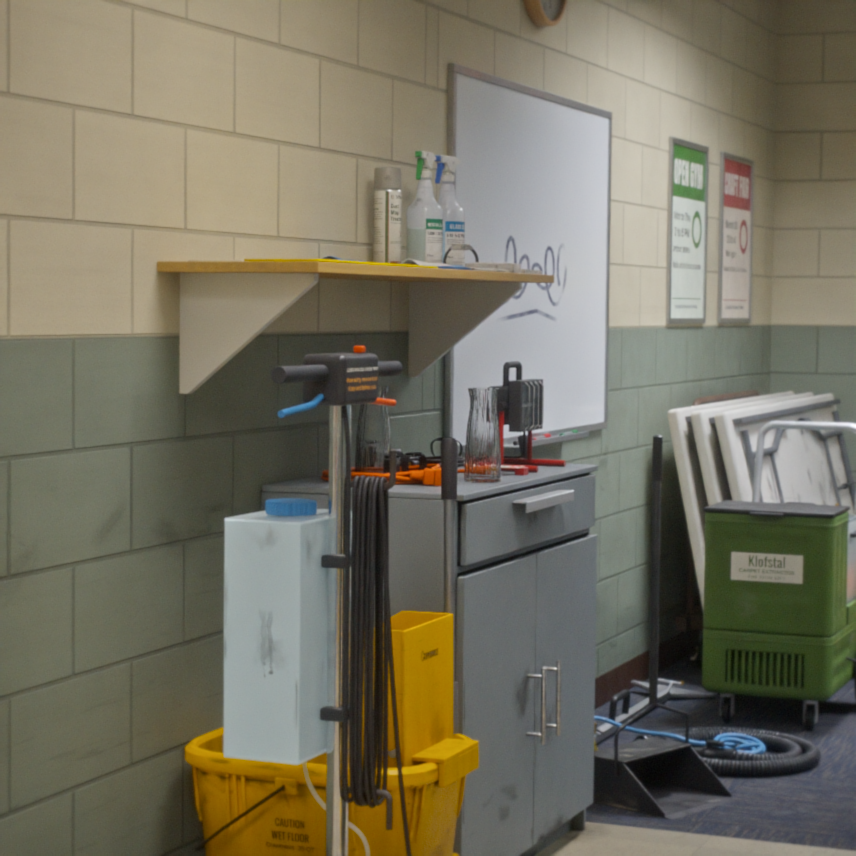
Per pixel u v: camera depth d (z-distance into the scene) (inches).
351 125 185.95
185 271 153.48
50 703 142.78
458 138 209.00
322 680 137.37
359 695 135.84
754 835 197.97
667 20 280.17
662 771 218.62
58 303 142.08
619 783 207.89
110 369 148.72
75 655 145.59
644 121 271.59
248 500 169.54
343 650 136.94
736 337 321.98
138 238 151.79
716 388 311.40
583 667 194.74
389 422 196.16
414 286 199.29
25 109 137.58
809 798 213.24
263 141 169.95
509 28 223.09
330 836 137.71
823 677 244.36
